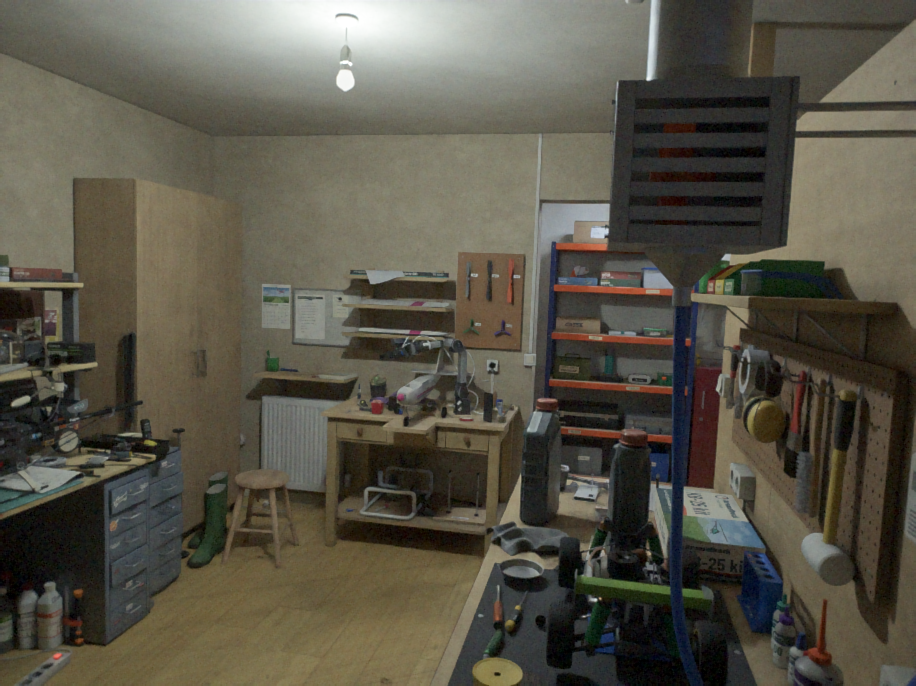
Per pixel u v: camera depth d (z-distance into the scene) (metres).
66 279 2.921
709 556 1.613
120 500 2.771
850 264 1.242
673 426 0.891
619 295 5.408
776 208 0.757
